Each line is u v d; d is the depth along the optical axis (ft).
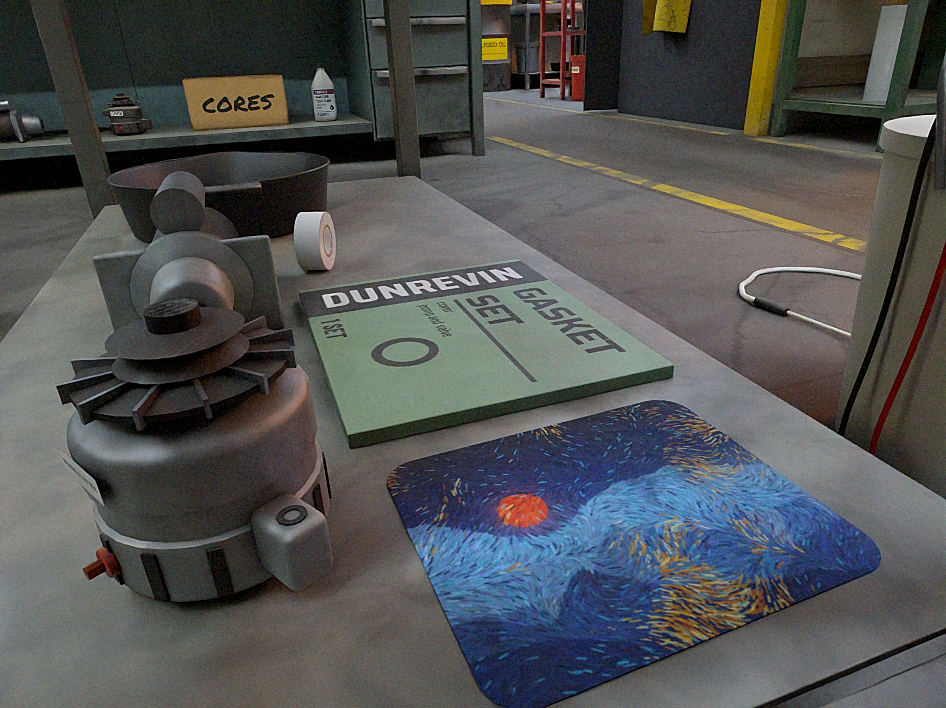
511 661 1.063
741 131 11.378
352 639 1.118
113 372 1.120
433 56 9.097
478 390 1.818
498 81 23.501
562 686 1.019
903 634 1.088
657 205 6.511
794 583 1.193
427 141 11.638
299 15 10.276
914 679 1.034
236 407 1.121
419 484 1.504
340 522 1.398
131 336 1.126
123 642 1.130
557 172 8.378
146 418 1.021
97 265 2.089
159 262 2.120
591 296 2.589
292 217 3.613
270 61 10.390
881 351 2.273
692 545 1.292
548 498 1.441
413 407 1.745
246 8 9.994
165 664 1.086
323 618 1.162
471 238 3.437
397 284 2.665
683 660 1.058
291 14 10.233
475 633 1.117
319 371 2.064
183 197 2.150
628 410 1.773
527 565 1.258
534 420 1.750
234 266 2.215
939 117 1.863
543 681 1.028
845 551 1.262
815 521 1.343
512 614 1.151
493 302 2.439
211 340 1.111
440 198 4.380
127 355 1.070
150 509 1.066
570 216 6.224
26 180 9.278
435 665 1.066
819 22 10.277
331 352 2.083
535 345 2.077
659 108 13.649
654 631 1.107
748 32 11.009
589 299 2.559
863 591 1.175
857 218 5.787
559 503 1.424
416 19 8.729
